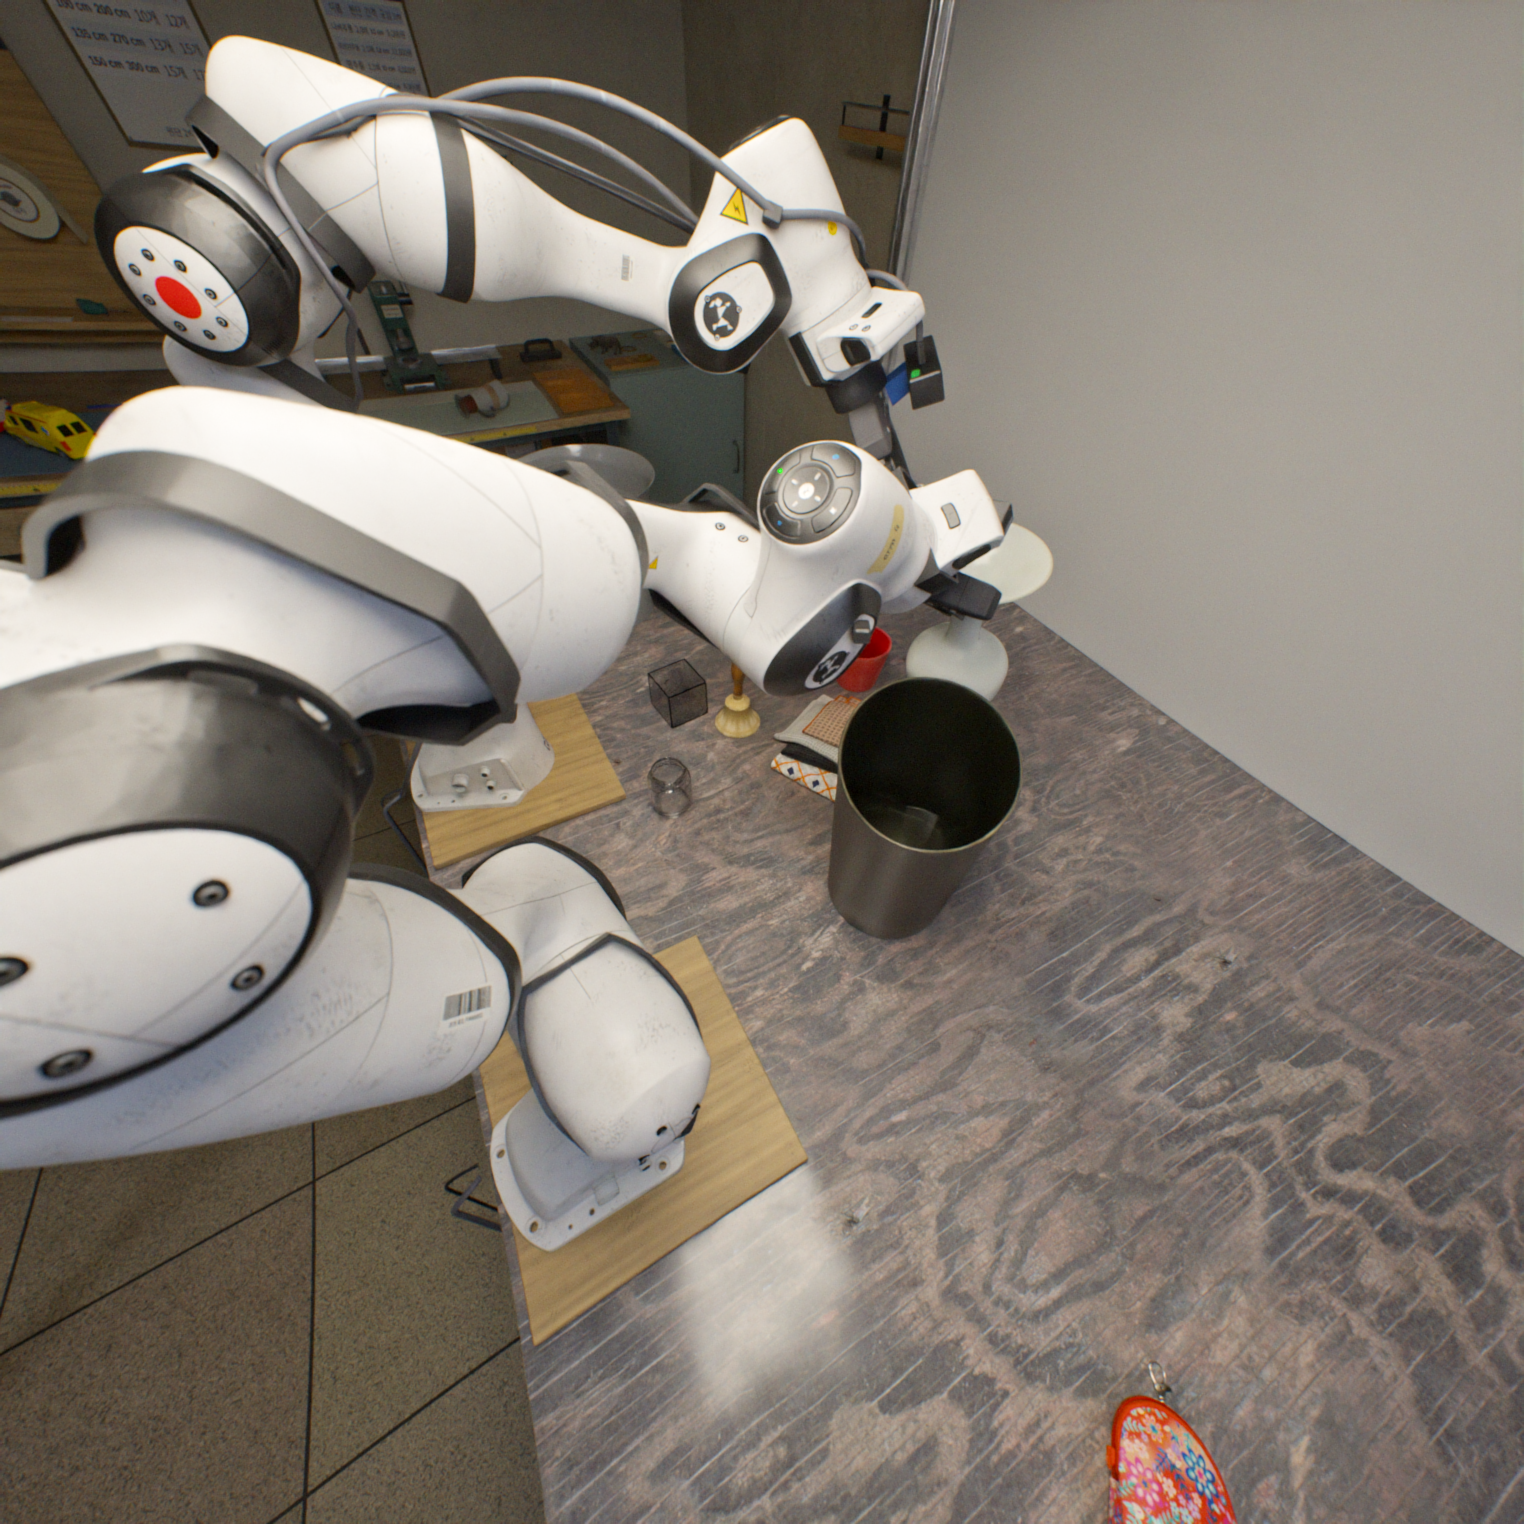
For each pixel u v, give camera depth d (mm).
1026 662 1283
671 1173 666
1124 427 1081
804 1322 612
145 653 158
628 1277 619
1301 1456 581
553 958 430
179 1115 232
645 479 1224
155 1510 1085
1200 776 1089
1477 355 747
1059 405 1170
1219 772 1096
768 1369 592
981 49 1110
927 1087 749
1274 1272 655
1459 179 728
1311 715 985
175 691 160
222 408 189
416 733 277
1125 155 968
